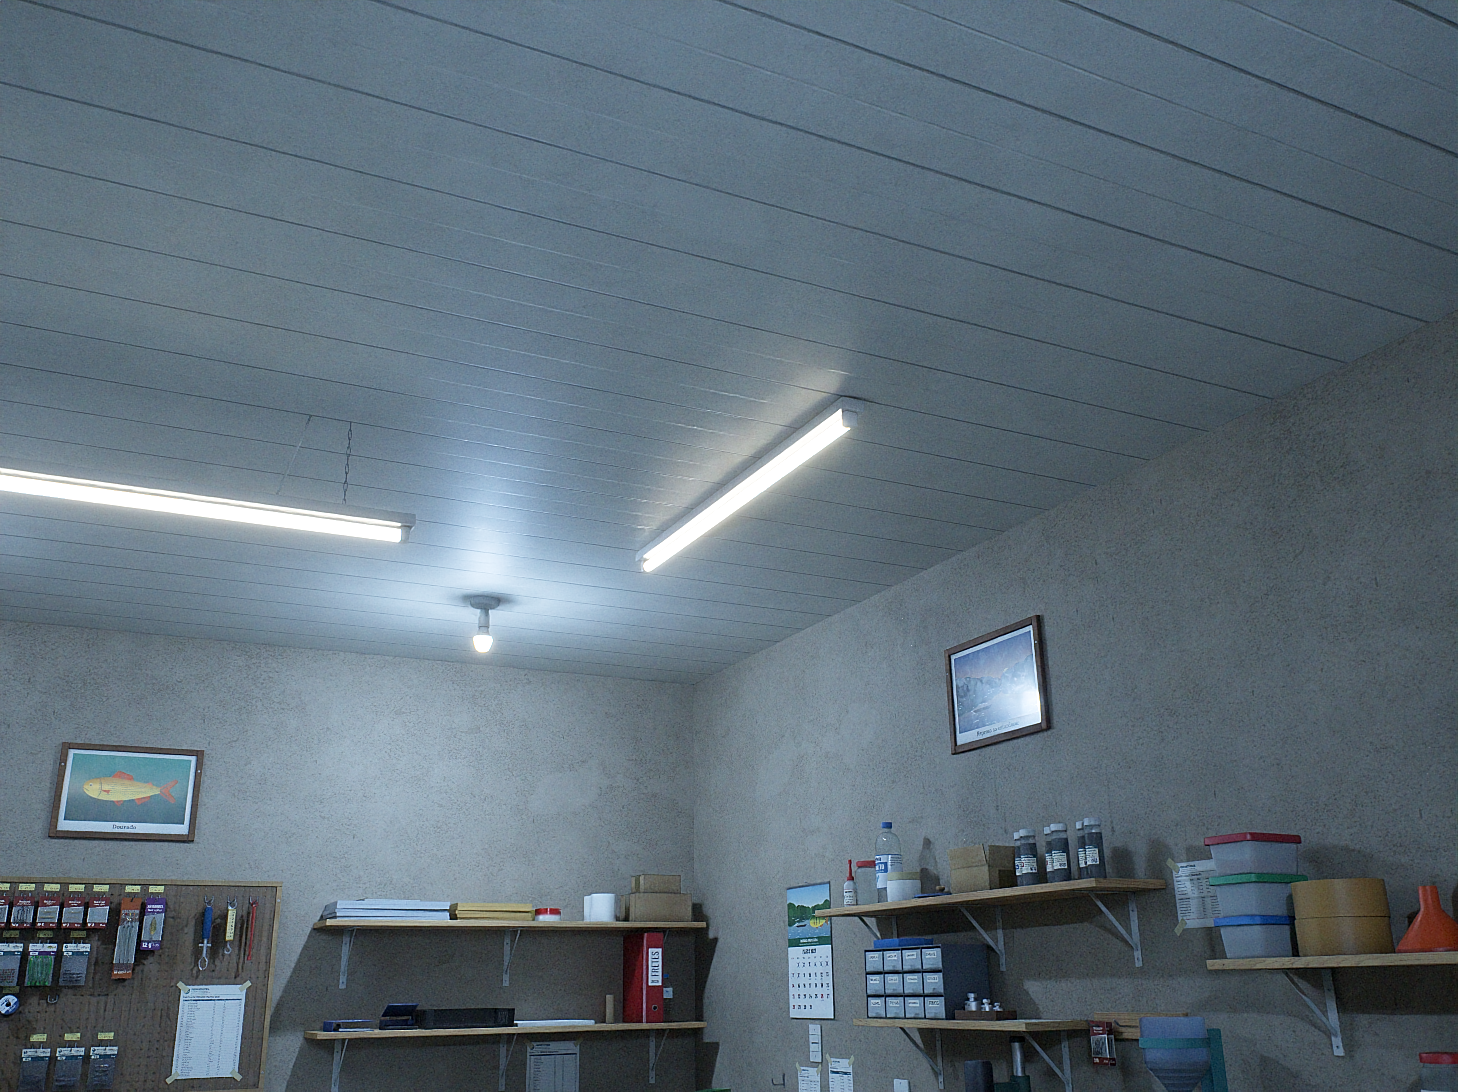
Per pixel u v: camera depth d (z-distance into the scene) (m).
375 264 2.384
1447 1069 2.425
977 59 1.882
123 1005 4.365
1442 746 2.517
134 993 4.390
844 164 2.117
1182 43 1.857
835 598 4.481
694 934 5.367
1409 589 2.625
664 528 3.774
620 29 1.812
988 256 2.392
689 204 2.218
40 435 3.082
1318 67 1.910
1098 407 3.027
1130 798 3.245
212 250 2.331
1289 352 2.777
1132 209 2.254
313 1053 4.600
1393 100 1.985
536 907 5.107
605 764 5.413
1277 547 2.937
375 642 4.943
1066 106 1.986
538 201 2.203
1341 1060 2.625
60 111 1.960
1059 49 1.865
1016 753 3.665
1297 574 2.877
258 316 2.560
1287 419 2.958
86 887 4.419
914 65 1.892
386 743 5.035
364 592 4.326
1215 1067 2.805
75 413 2.970
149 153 2.060
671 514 3.663
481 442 3.163
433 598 4.405
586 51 1.853
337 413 2.992
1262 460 3.008
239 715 4.825
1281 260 2.421
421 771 5.064
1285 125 2.039
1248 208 2.257
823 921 4.464
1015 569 3.777
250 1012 4.529
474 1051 4.844
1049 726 3.546
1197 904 3.009
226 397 2.903
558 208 2.223
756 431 3.127
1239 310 2.600
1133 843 3.216
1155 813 3.164
